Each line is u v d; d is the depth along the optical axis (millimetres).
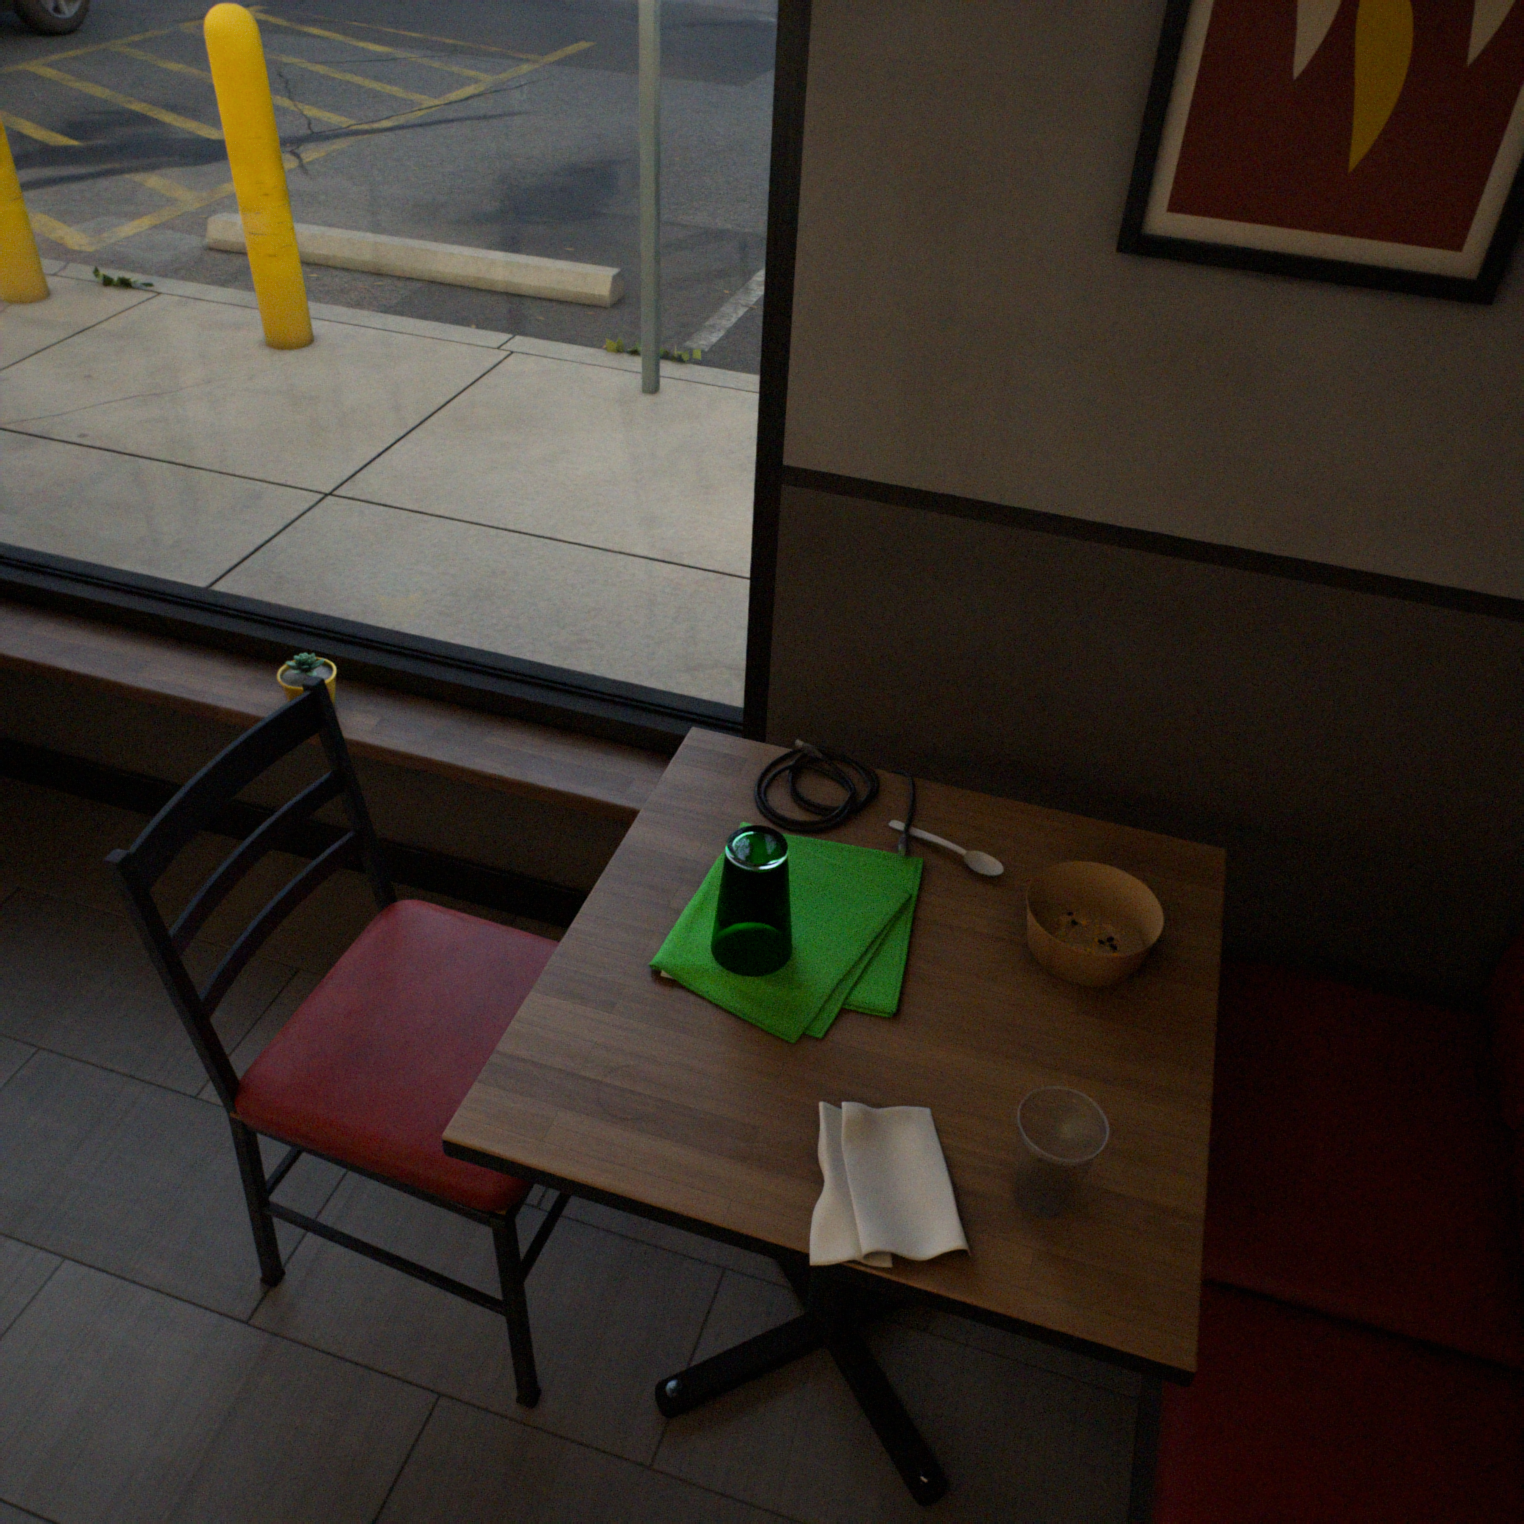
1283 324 1498
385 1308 1886
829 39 1468
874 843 1594
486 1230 1991
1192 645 1768
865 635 1918
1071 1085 1320
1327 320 1481
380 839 2518
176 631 2387
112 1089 2160
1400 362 1484
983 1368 1857
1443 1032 1774
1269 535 1647
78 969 2360
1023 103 1447
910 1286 1144
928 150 1505
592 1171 1217
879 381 1685
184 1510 1661
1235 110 1378
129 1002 2306
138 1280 1901
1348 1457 1319
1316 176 1391
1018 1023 1381
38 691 2582
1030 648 1847
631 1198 1199
